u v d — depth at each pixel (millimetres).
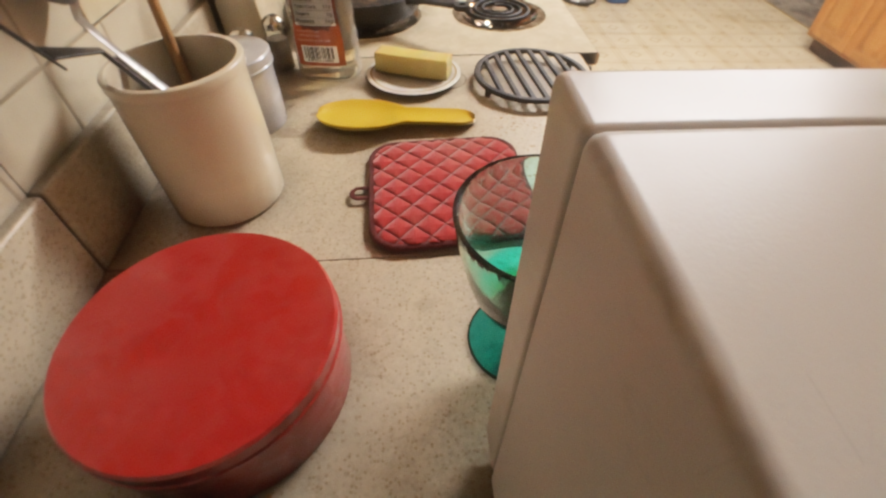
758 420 53
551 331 130
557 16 894
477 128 609
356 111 627
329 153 567
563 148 114
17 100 351
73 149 400
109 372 279
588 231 97
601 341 92
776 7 3534
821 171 87
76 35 417
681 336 64
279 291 324
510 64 709
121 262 440
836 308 64
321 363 286
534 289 153
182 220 482
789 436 51
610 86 113
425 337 385
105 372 279
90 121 433
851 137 95
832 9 2692
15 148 348
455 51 776
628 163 88
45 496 295
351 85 690
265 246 355
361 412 339
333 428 331
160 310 312
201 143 400
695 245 72
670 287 68
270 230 472
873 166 88
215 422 259
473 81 701
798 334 61
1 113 336
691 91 112
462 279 429
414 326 392
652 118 103
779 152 91
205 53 450
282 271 337
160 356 287
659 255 72
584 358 103
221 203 451
